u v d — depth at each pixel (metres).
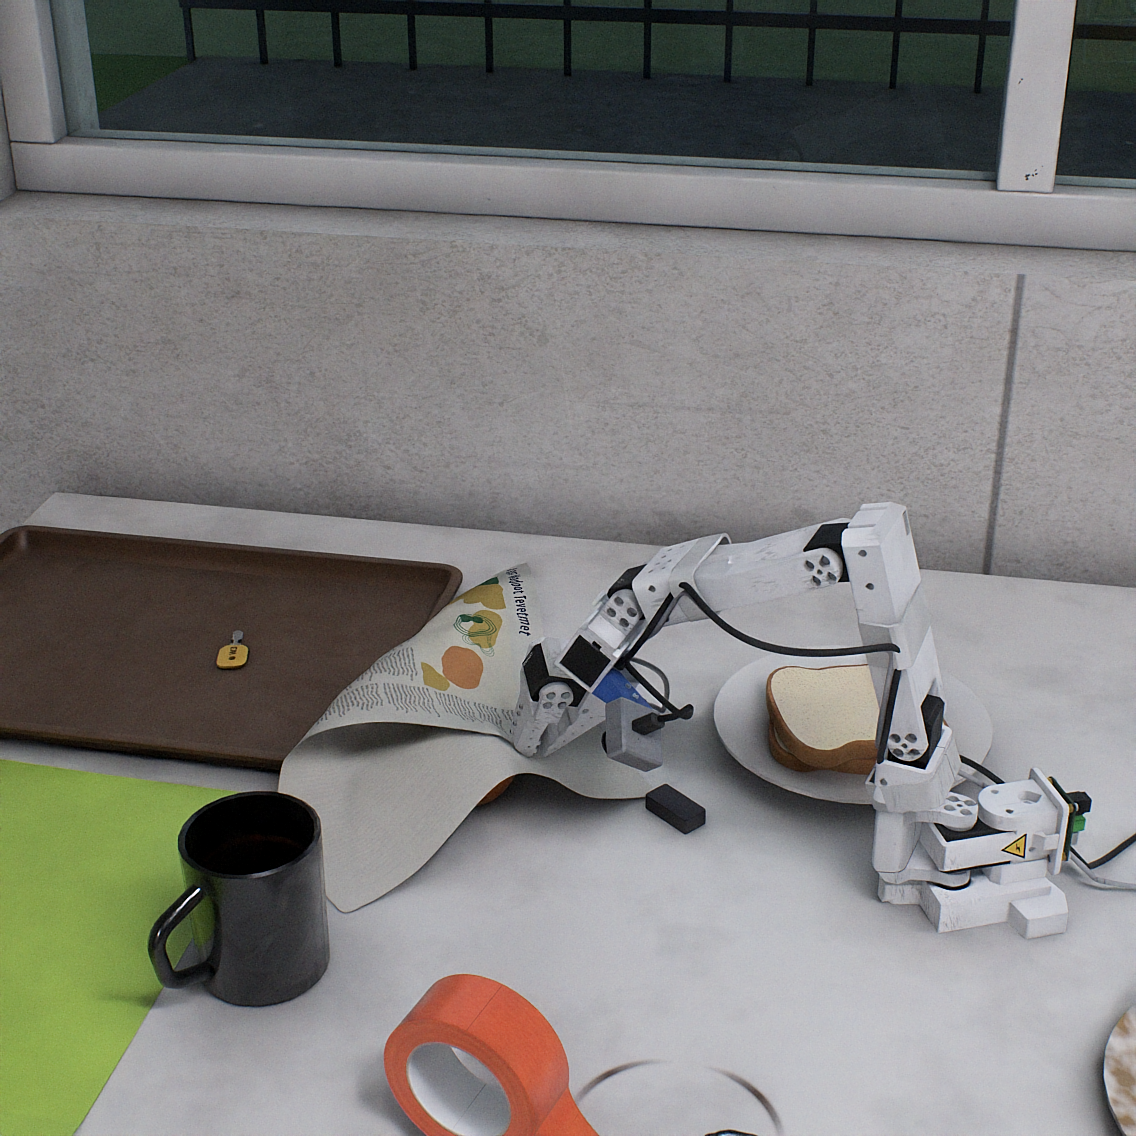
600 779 1.174
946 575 1.442
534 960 1.026
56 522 1.535
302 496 1.578
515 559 1.470
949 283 1.370
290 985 0.990
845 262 1.382
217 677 1.300
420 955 1.030
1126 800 1.164
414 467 1.541
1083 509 1.435
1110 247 1.402
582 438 1.496
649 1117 0.917
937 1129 0.909
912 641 0.976
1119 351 1.368
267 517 1.542
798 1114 0.918
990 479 1.439
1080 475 1.422
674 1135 0.906
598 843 1.125
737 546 1.044
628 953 1.031
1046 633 1.358
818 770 1.185
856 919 1.058
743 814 1.152
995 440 1.422
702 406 1.460
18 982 1.008
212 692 1.282
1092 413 1.396
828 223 1.439
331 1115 0.918
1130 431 1.396
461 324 1.469
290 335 1.506
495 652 1.259
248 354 1.522
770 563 0.992
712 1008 0.990
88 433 1.593
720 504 1.499
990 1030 0.973
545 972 1.017
